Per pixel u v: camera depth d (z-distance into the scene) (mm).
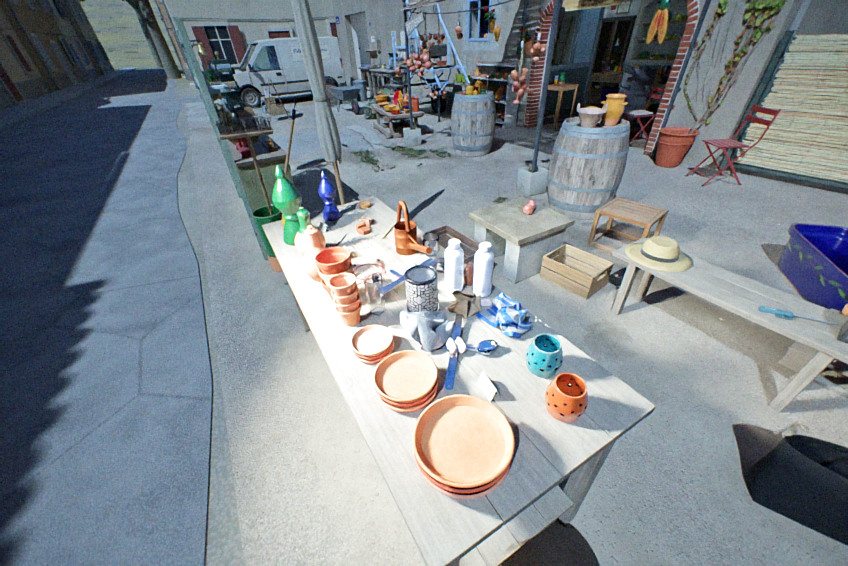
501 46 7056
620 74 7703
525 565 1314
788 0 3691
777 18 3796
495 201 4153
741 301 1803
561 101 7247
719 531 1380
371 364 1111
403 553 1361
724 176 4479
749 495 1478
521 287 2748
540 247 2718
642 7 8363
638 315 2419
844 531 1290
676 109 4829
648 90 5799
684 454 1626
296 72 11351
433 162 5528
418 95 10282
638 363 2076
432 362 1014
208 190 4964
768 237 3191
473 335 1196
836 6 4150
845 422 1726
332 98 10822
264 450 1734
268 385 2069
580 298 2601
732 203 3816
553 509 1264
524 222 2723
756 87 4159
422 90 10015
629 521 1415
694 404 1836
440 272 1520
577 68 7020
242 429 1836
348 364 1115
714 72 4366
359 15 13575
